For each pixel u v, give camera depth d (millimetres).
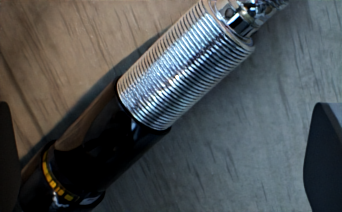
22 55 133
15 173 103
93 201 148
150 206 166
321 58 133
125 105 122
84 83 138
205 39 112
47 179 134
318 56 132
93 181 133
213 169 156
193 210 166
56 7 125
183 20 116
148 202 165
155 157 153
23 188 137
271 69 135
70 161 130
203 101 141
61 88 139
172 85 118
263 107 142
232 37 112
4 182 95
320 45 131
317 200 104
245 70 135
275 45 131
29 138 150
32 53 133
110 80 138
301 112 143
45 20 127
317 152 105
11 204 99
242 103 142
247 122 145
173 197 163
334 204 94
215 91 139
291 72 136
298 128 146
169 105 121
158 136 128
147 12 126
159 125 126
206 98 141
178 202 164
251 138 149
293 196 162
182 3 124
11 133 100
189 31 114
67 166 131
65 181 133
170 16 126
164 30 129
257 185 159
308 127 146
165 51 116
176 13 126
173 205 165
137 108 122
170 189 161
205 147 151
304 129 146
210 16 111
